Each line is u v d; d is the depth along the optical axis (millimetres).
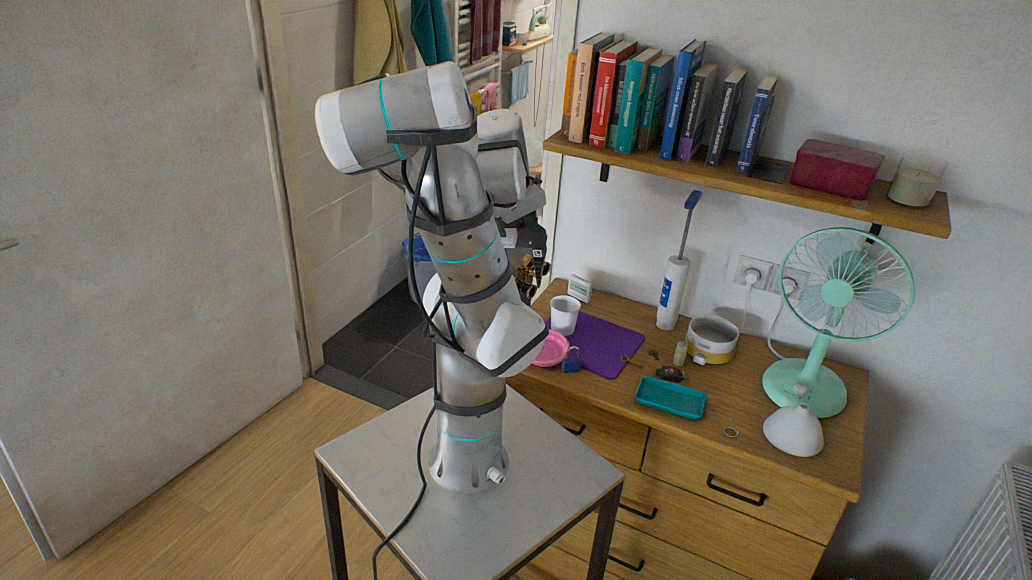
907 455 1725
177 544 2119
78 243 1776
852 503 1868
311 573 2052
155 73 1804
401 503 1231
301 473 2378
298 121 2469
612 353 1651
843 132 1445
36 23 1534
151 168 1881
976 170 1367
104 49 1675
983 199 1385
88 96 1678
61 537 2025
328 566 2075
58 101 1624
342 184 2807
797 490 1387
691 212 1588
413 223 852
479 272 926
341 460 1311
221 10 1908
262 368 2519
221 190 2103
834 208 1334
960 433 1635
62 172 1684
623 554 1731
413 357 2956
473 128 806
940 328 1542
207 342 2253
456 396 1155
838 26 1360
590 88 1511
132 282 1945
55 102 1620
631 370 1605
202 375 2282
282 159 2303
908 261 1506
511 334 1012
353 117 783
